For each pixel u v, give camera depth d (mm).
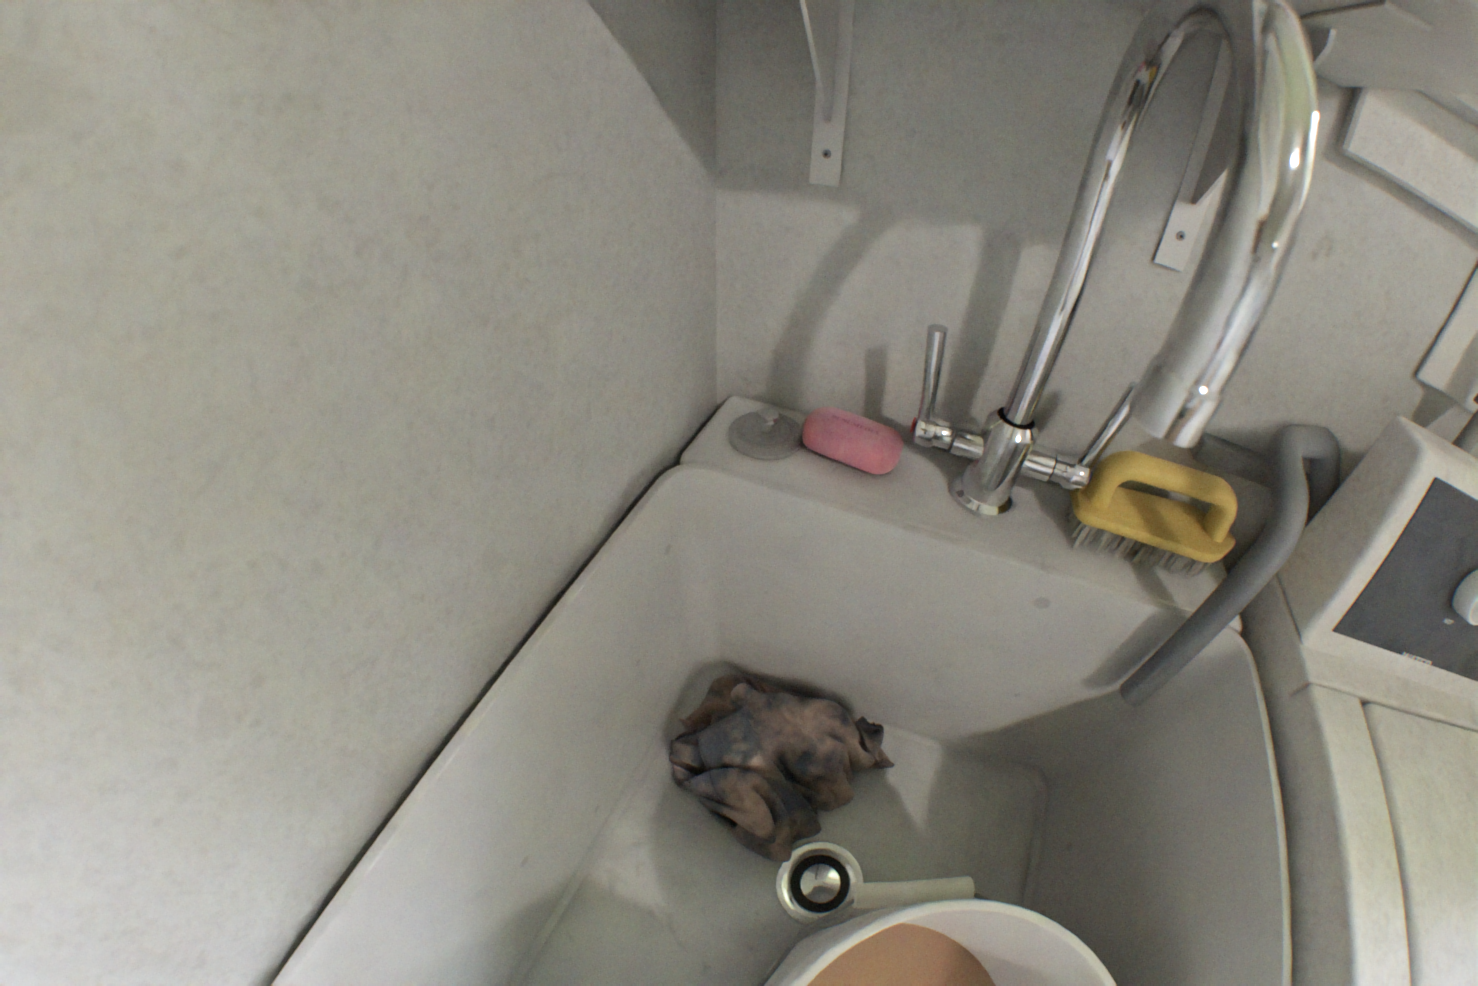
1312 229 188
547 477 296
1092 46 201
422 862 215
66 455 72
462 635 257
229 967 115
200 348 104
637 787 487
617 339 321
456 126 160
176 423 103
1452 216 112
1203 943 166
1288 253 74
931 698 472
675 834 449
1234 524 336
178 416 103
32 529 65
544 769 324
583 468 330
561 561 336
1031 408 314
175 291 92
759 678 585
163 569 105
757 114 322
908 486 398
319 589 166
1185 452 328
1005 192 287
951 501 385
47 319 60
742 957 356
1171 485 289
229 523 126
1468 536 132
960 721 476
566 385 287
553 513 312
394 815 204
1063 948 199
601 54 210
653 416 402
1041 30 209
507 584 286
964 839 430
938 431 360
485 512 253
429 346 190
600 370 315
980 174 287
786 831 398
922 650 434
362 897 175
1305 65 54
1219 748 247
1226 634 275
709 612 538
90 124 53
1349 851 118
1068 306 260
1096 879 301
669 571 452
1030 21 209
